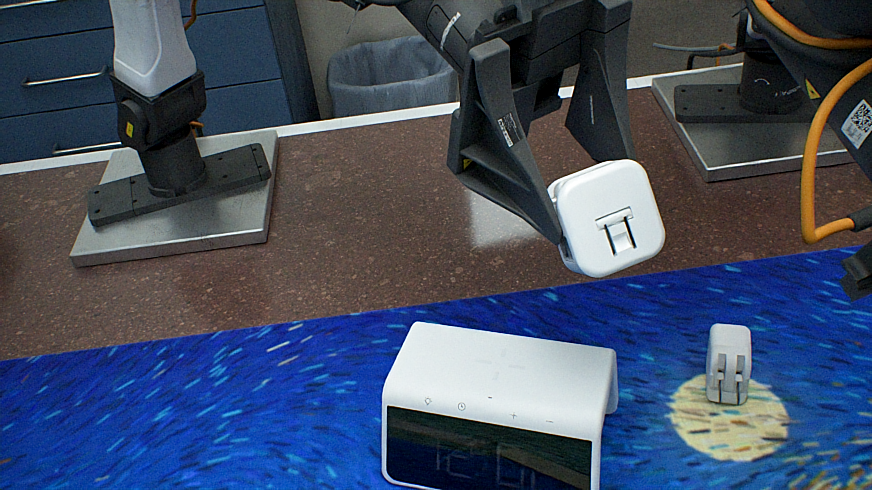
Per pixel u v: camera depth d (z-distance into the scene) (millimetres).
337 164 989
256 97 1761
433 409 593
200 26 1659
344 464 649
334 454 658
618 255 490
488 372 602
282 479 645
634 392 672
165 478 658
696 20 3005
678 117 940
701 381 673
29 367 775
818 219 814
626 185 489
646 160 924
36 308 843
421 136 1017
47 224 959
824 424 628
